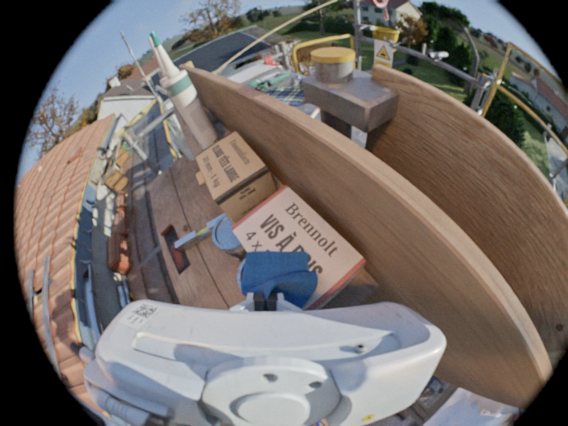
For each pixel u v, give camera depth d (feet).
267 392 0.182
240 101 0.785
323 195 0.731
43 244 1.986
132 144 2.892
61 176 3.806
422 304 0.559
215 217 2.113
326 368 0.228
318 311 0.400
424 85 0.487
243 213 1.045
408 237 0.428
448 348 0.543
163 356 0.198
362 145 1.036
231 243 1.518
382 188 0.404
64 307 1.570
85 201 3.865
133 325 0.228
